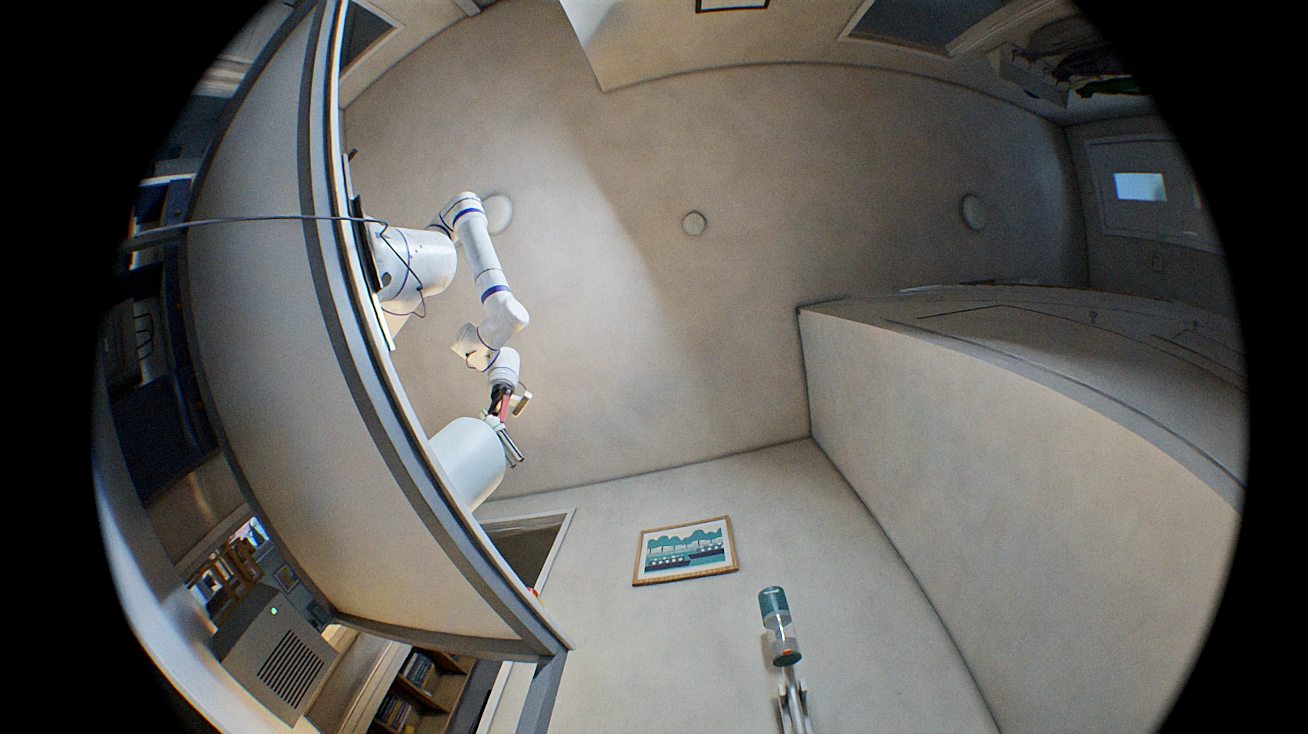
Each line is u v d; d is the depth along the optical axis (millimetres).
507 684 979
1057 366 395
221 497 588
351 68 748
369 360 359
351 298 327
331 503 509
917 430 903
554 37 1157
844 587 1090
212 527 486
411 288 516
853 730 591
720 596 1246
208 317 309
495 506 2448
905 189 1513
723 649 1011
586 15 688
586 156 1561
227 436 481
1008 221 1445
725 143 1513
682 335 1989
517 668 1055
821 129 1420
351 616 756
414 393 2190
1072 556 289
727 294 1882
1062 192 1154
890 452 1119
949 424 726
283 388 397
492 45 1131
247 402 417
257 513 563
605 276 1859
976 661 543
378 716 898
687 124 1471
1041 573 372
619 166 1590
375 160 1420
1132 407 190
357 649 1089
